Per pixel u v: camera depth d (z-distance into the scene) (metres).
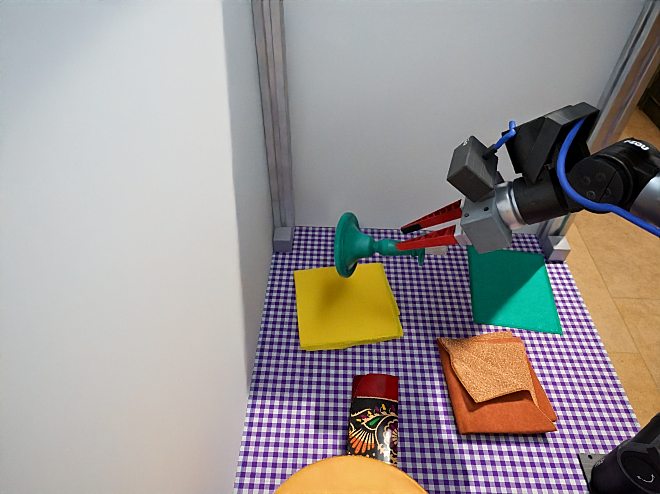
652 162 0.427
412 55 0.709
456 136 0.810
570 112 0.471
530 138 0.496
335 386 0.720
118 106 0.259
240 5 0.559
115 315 0.264
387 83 0.743
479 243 0.557
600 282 1.925
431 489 0.617
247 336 0.678
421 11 0.662
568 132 0.483
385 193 0.908
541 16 0.662
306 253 0.924
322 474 0.384
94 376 0.242
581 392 0.720
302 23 0.680
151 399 0.321
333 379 0.729
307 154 0.847
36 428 0.196
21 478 0.187
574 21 0.666
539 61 0.709
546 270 0.902
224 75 0.493
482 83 0.738
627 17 0.660
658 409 1.532
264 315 0.815
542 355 0.766
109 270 0.255
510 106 0.765
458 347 0.730
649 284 1.921
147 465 0.318
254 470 0.630
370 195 0.913
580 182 0.454
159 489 0.342
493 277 0.885
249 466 0.634
